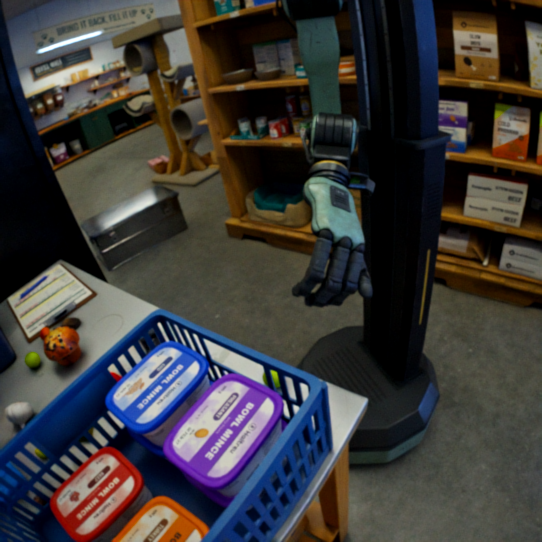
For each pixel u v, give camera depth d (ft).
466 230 6.147
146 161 17.285
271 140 7.020
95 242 8.552
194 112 11.752
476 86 4.219
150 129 24.688
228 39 7.087
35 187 3.824
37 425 1.333
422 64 2.060
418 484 3.740
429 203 2.655
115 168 17.562
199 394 1.558
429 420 3.962
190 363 1.589
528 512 2.920
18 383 2.266
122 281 8.542
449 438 4.117
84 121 21.482
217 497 1.270
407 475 3.870
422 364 4.189
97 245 8.594
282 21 6.449
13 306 3.106
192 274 8.232
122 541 1.139
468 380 4.736
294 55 6.342
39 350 2.535
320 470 1.524
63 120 20.912
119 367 1.672
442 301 6.120
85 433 1.561
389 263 3.271
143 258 9.266
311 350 4.727
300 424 1.177
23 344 2.627
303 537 2.853
